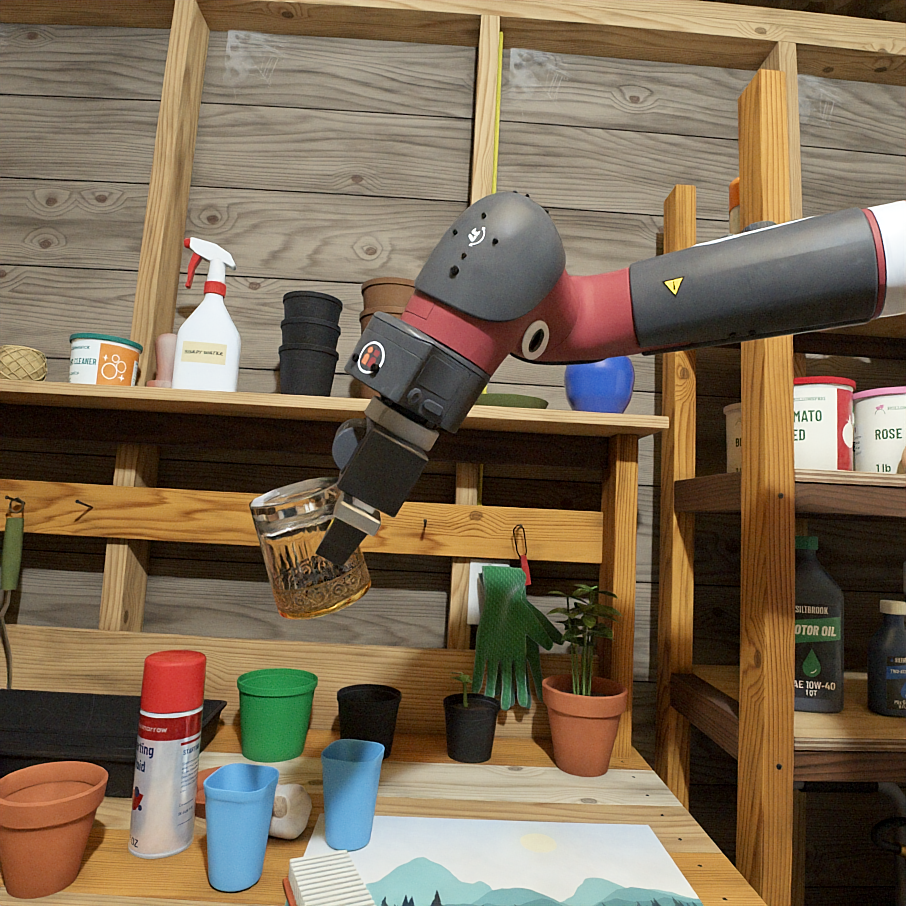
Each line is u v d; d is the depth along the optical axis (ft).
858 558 3.893
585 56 4.216
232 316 3.928
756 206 2.609
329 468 3.852
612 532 3.310
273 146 4.065
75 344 3.156
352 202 4.040
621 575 3.248
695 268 1.638
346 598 1.497
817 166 4.185
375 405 1.489
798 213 3.827
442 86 4.153
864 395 2.847
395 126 4.109
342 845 2.115
